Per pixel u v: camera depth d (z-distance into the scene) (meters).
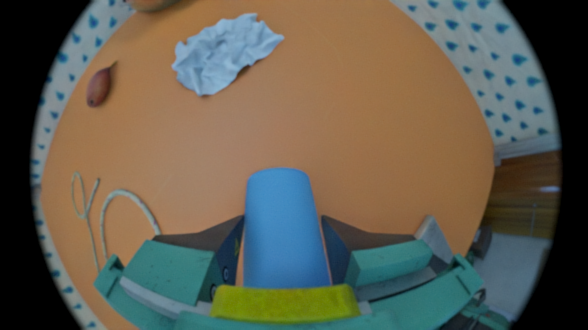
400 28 0.256
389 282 0.061
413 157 0.232
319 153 0.212
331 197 0.211
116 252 0.159
